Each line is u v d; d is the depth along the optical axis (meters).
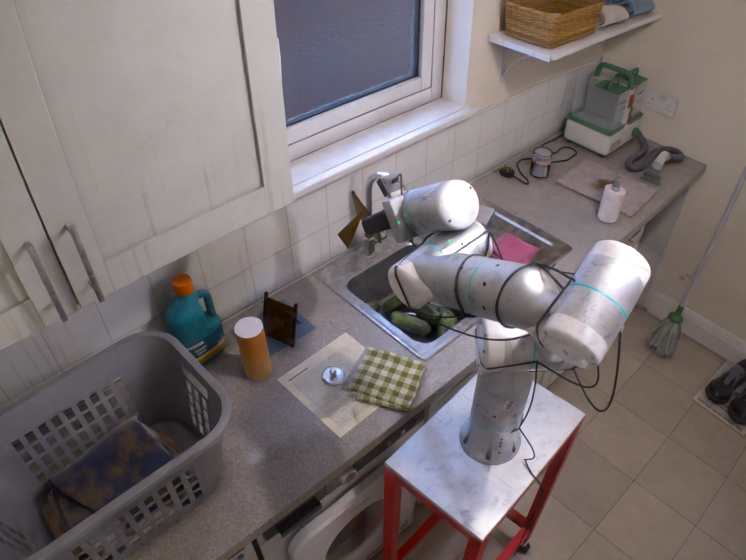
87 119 0.887
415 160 2.026
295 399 1.553
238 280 1.735
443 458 1.443
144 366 1.400
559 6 2.056
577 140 2.522
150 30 0.882
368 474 1.684
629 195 2.242
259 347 1.521
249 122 1.108
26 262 0.924
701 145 2.423
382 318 1.770
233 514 1.308
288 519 1.446
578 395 2.652
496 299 0.918
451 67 2.031
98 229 0.999
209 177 1.109
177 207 1.093
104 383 1.343
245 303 1.806
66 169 0.896
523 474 1.403
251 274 1.760
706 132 2.378
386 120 2.003
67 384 1.274
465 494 1.367
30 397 1.222
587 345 0.791
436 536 2.171
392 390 1.556
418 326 1.920
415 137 1.918
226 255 1.653
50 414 1.268
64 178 0.901
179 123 1.006
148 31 0.881
